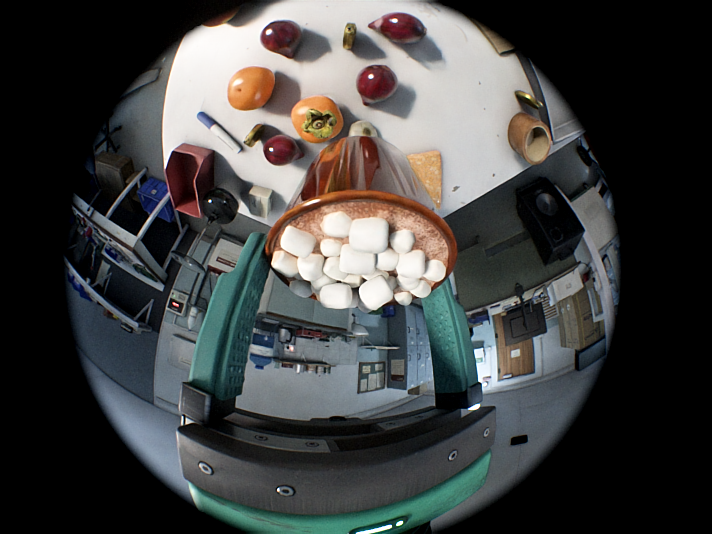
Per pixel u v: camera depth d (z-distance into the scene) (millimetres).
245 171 284
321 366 1897
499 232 1244
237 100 116
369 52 90
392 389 2632
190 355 1059
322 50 89
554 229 455
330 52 93
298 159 270
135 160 464
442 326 72
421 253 56
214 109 144
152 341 842
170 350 920
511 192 812
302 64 110
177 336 1060
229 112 161
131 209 783
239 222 1484
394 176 50
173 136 153
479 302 1168
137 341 685
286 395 1601
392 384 2518
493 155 185
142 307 867
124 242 459
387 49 81
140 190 637
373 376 2487
